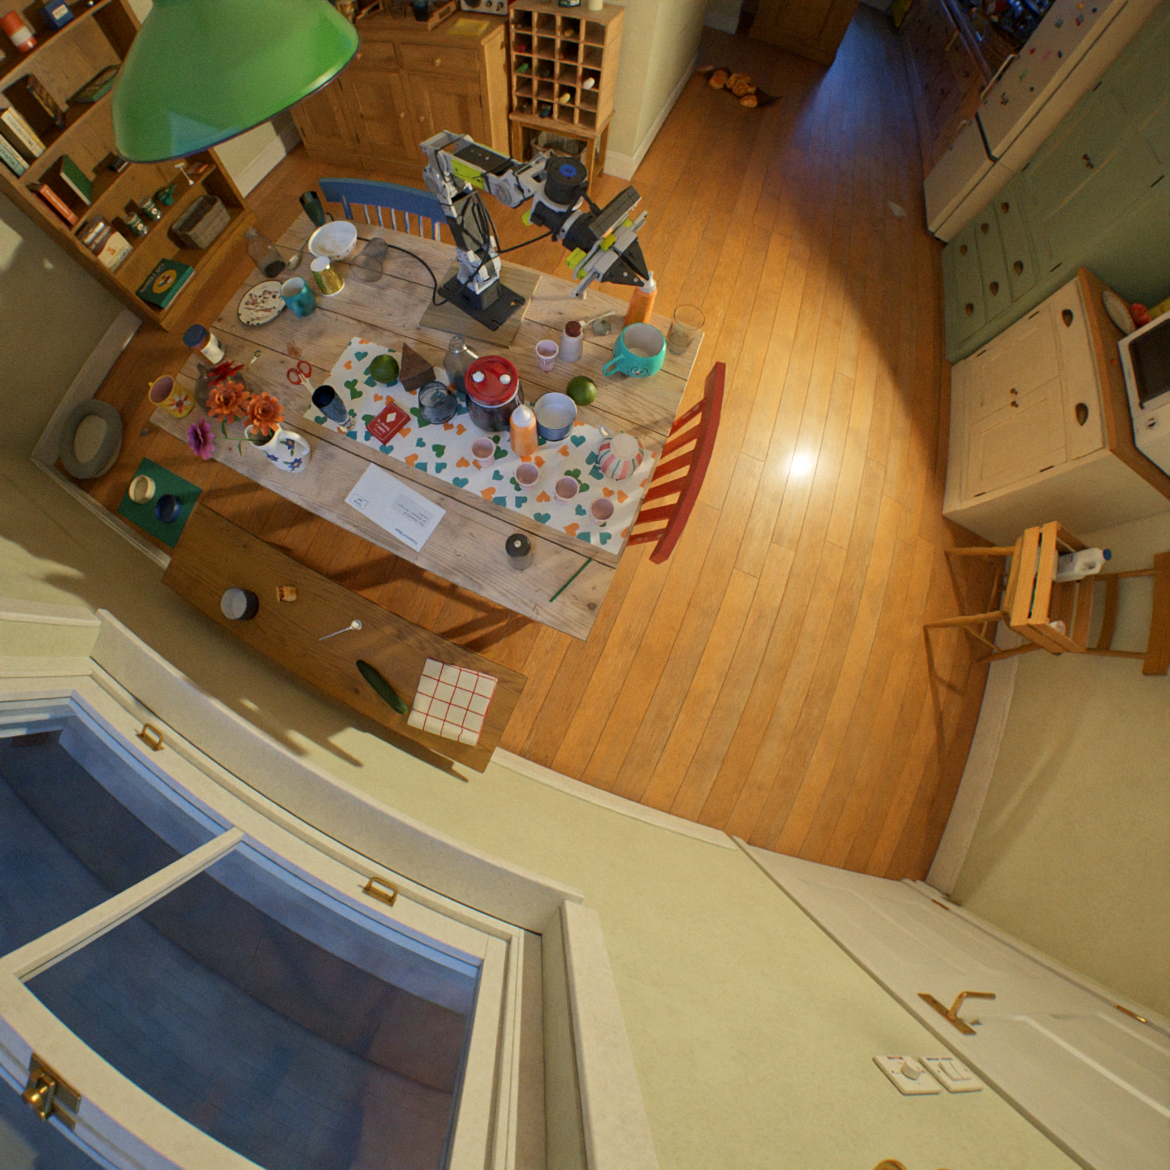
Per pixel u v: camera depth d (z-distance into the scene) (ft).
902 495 5.987
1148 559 3.241
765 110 8.661
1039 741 3.895
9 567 2.536
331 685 3.997
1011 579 4.190
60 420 6.117
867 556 5.746
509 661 5.459
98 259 5.101
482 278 3.436
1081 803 2.955
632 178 7.740
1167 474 2.923
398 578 5.743
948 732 4.991
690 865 3.581
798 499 5.986
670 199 7.580
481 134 6.425
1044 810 3.360
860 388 6.484
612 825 4.068
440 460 3.549
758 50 9.705
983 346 5.874
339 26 1.352
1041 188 4.629
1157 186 2.510
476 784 3.856
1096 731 3.186
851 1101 0.953
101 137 4.636
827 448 6.196
